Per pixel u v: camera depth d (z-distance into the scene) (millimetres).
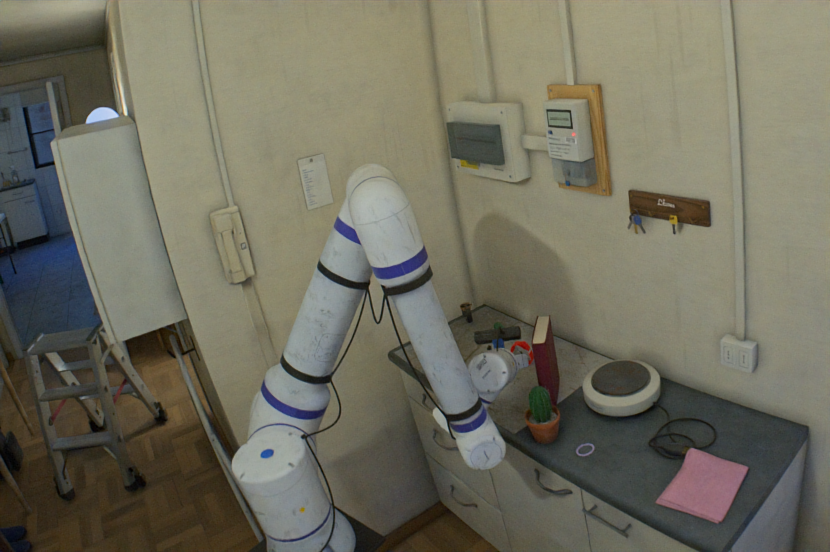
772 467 1095
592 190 1532
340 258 1056
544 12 1546
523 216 1790
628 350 1585
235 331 1435
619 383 1398
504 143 1665
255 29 1485
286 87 1567
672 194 1369
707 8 1204
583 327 1702
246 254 1451
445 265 2021
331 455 1646
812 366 1177
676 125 1322
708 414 1320
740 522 956
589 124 1478
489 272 2000
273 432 945
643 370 1444
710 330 1365
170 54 1301
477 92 1827
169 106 1305
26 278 4453
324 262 1063
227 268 1406
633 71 1377
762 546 1074
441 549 1786
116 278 1225
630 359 1531
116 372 2913
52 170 5958
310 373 1035
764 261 1223
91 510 1717
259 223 1507
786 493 1147
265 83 1516
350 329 1728
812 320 1161
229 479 1513
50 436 1780
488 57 1737
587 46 1463
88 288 4270
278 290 1546
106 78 3556
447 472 1762
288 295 1570
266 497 811
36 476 1828
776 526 1130
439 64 1950
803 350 1188
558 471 1196
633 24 1349
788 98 1116
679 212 1347
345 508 1666
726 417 1297
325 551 868
